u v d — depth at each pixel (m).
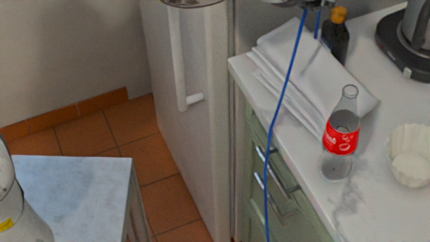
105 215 1.116
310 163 1.049
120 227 1.099
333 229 0.969
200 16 1.201
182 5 0.712
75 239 1.083
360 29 1.268
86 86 2.220
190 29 1.309
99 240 1.081
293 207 1.234
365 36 1.253
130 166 1.187
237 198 1.712
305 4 0.852
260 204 1.498
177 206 2.050
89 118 2.309
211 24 1.187
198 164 1.719
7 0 1.816
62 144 2.230
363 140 1.078
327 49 1.145
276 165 1.252
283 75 1.122
